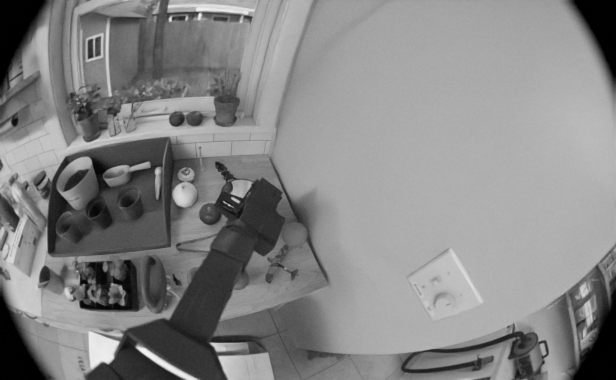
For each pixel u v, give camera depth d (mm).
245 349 773
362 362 959
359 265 418
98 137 377
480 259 179
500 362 292
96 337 121
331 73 428
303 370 852
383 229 349
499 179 156
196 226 494
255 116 724
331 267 524
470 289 183
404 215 304
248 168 746
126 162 486
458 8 125
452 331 197
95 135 354
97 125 355
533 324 337
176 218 483
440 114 221
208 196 585
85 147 337
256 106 704
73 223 226
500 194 155
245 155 799
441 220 241
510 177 141
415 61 232
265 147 818
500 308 132
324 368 889
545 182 93
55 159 241
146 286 254
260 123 709
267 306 409
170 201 507
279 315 1114
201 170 649
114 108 353
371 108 340
